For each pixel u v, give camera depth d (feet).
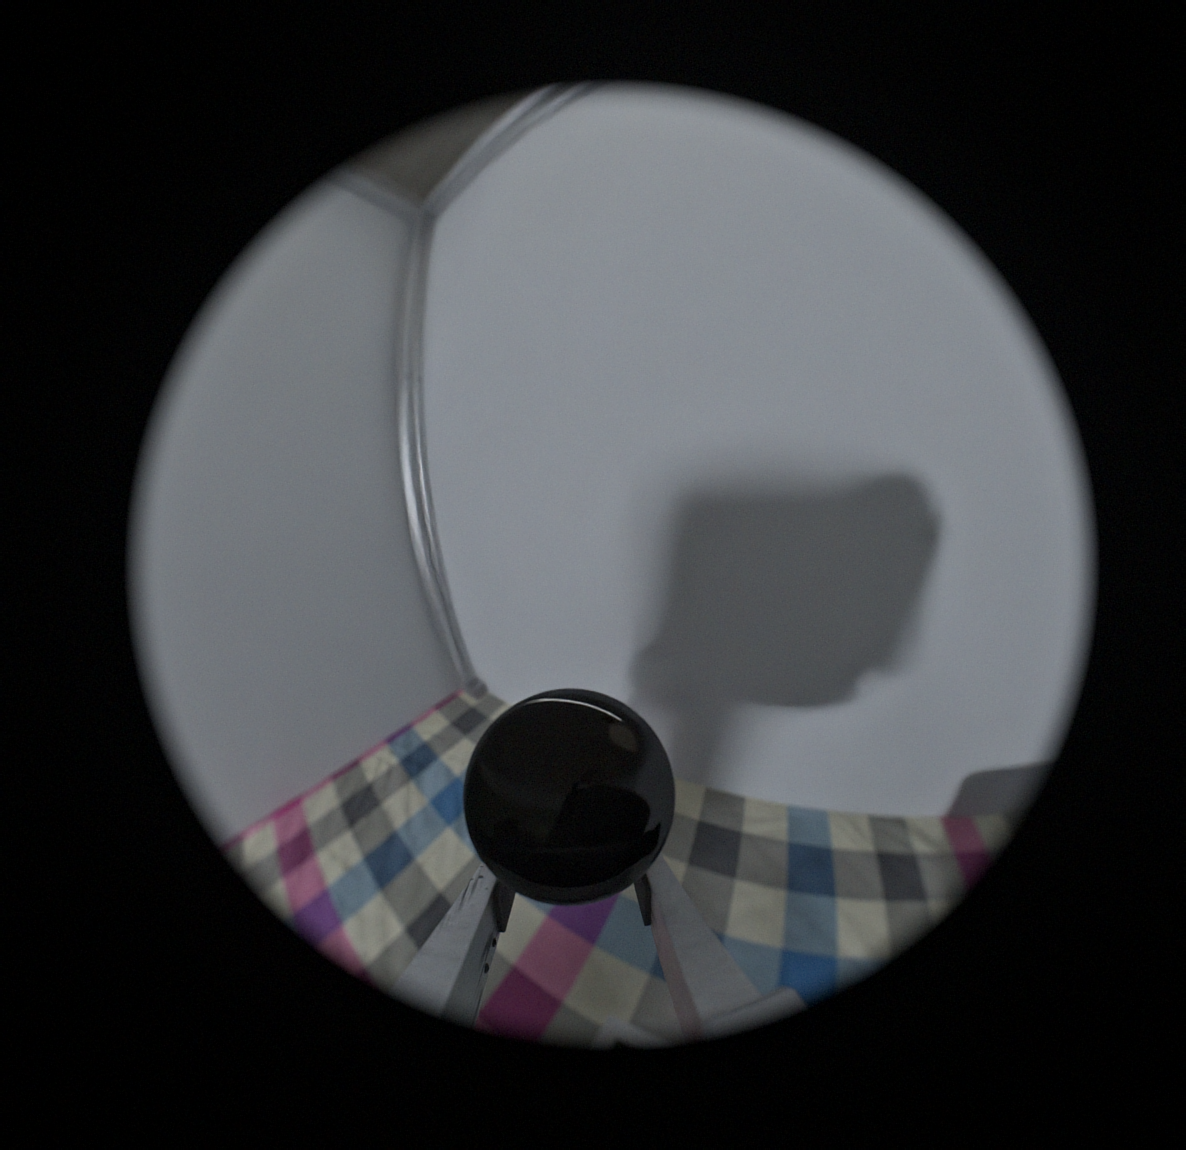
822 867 0.352
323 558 0.683
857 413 0.312
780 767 0.560
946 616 0.294
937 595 0.301
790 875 0.365
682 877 0.435
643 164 0.255
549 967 0.217
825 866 0.351
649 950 0.259
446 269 0.641
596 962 0.235
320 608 0.673
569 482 0.643
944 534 0.275
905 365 0.235
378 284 0.578
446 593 1.139
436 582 1.106
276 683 0.491
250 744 0.352
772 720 0.543
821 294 0.262
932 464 0.262
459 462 0.854
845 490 0.362
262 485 0.452
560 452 0.631
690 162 0.219
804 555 0.430
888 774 0.394
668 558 0.573
